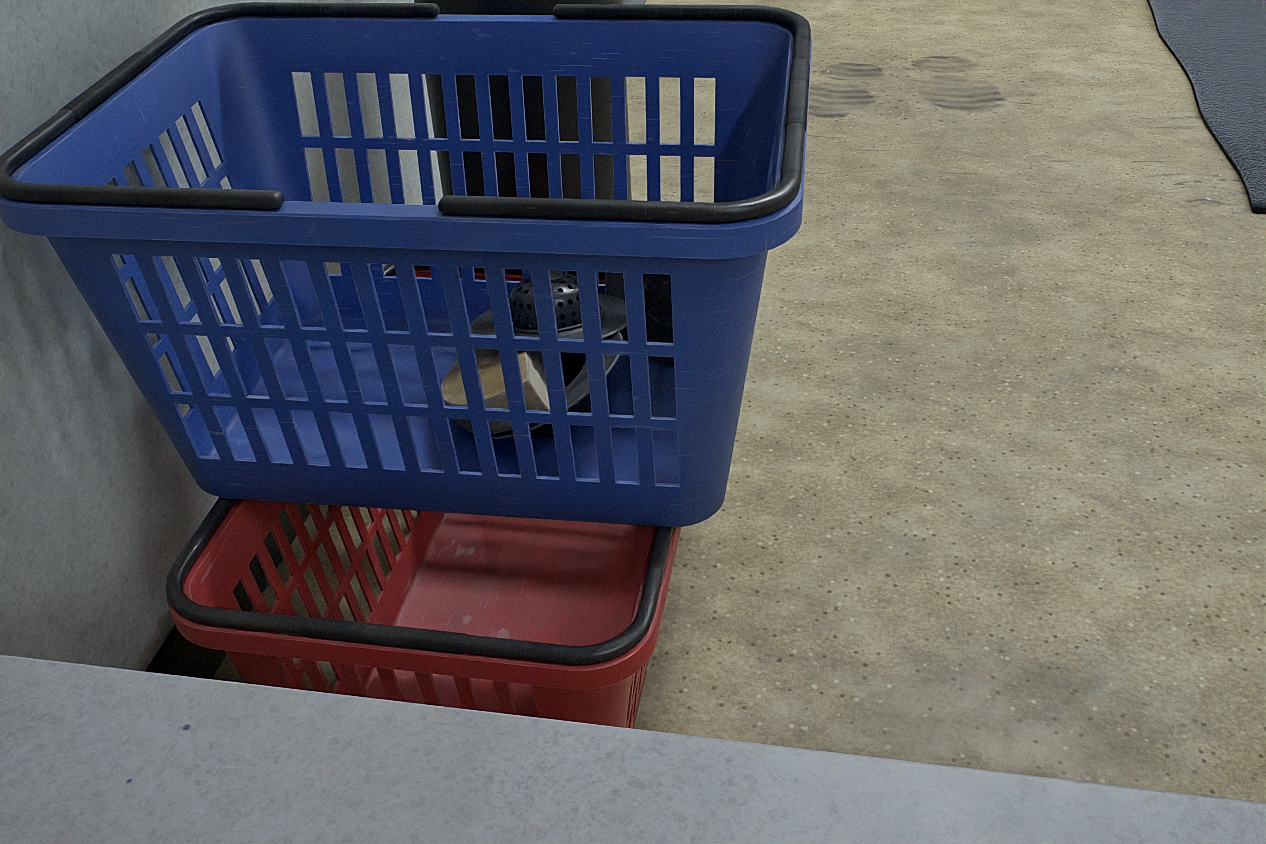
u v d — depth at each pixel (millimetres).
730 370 644
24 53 703
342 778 338
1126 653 945
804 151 622
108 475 816
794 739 891
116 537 830
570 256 595
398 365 880
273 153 875
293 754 346
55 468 759
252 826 327
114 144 716
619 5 797
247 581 783
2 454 709
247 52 841
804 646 964
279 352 898
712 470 699
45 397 744
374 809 330
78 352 773
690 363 634
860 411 1215
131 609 855
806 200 1599
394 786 336
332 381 867
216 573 748
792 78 681
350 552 924
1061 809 321
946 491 1111
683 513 719
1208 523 1062
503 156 1140
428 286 914
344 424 824
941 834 317
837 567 1036
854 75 1949
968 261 1451
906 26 2130
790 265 1460
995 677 931
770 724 903
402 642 667
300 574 849
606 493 715
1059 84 1888
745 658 956
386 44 826
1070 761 866
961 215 1547
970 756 872
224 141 838
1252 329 1308
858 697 920
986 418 1198
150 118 753
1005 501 1096
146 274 642
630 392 841
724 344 627
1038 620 977
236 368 684
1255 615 972
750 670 946
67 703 365
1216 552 1032
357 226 584
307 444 807
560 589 1022
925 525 1074
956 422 1194
